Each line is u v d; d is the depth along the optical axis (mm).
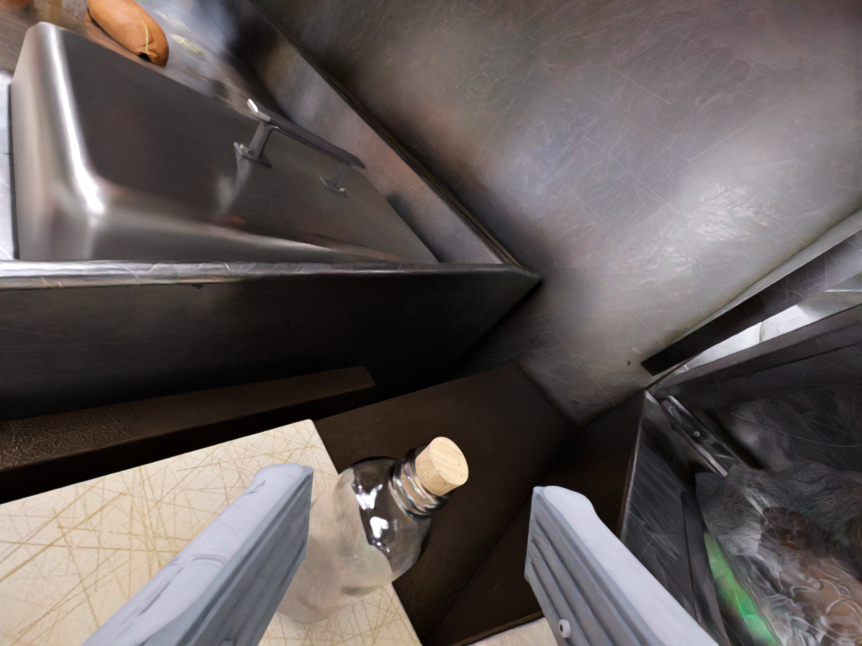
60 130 178
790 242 362
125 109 228
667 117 429
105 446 167
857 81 332
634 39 450
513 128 553
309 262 216
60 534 108
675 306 423
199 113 300
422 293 320
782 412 285
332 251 283
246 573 53
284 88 739
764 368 248
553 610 70
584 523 70
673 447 307
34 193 169
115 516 119
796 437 288
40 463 148
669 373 429
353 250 304
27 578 98
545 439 414
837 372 203
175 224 191
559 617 68
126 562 113
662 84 432
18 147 209
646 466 221
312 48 880
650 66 440
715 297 400
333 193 372
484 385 414
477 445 318
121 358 178
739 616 219
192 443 211
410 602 180
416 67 671
